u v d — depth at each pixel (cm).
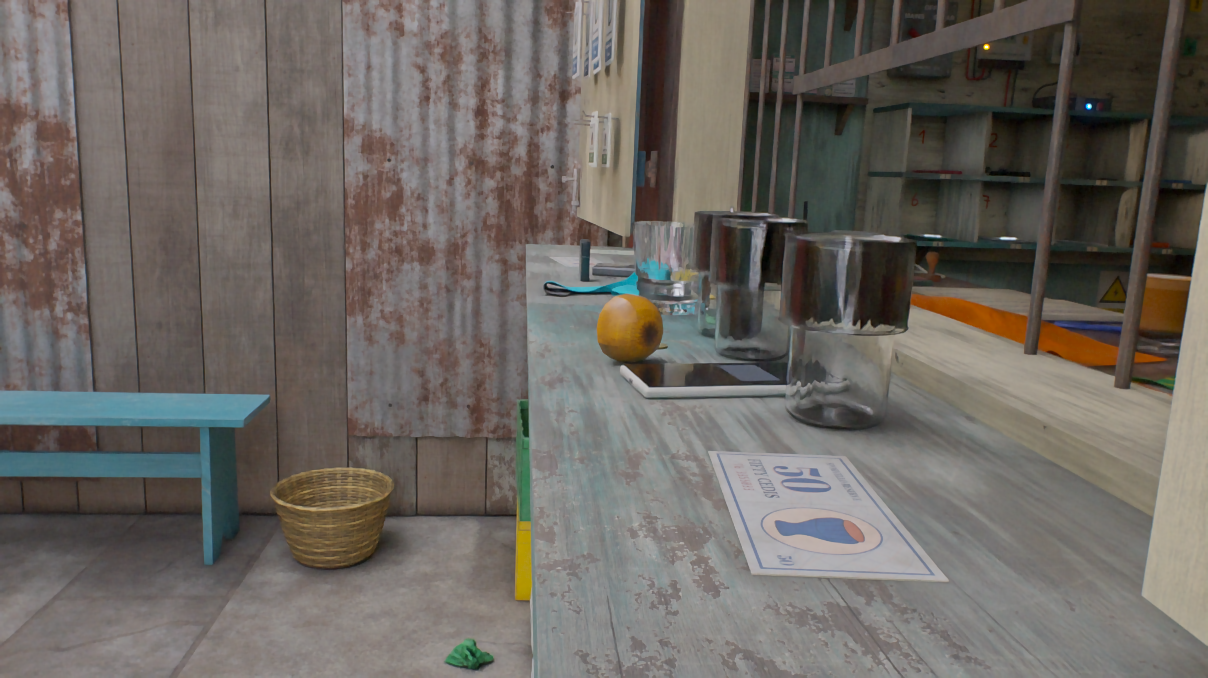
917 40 92.0
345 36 252.9
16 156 250.3
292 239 262.5
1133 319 59.7
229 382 268.6
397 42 254.1
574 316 93.7
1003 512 42.3
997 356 70.4
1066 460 49.4
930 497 43.9
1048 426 51.1
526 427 259.1
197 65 251.4
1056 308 141.9
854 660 28.7
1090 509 43.2
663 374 64.3
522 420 258.6
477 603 227.3
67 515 271.6
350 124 257.3
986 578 35.1
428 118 258.9
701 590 33.2
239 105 254.4
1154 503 42.5
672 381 62.3
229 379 268.4
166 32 249.3
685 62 171.3
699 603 32.1
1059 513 42.5
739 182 168.6
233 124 255.2
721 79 172.5
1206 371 26.2
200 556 247.7
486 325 271.5
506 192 264.4
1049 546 38.5
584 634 29.7
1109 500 44.5
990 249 266.6
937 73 248.0
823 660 28.7
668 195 189.7
